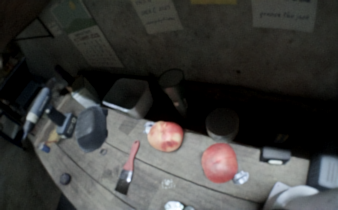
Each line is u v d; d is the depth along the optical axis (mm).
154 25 357
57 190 1394
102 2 349
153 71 530
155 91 596
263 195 283
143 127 523
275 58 280
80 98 610
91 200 413
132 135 518
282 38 236
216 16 272
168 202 352
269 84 345
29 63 1415
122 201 388
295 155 302
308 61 236
